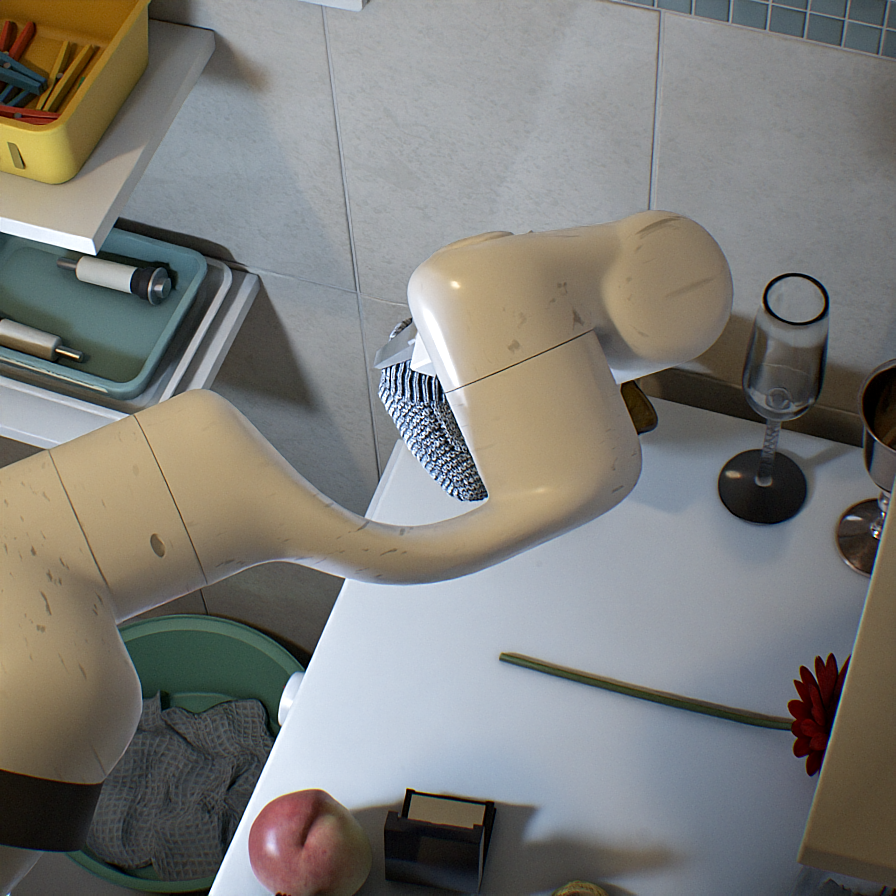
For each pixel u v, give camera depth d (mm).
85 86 1312
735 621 1364
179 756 2220
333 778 1317
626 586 1393
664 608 1378
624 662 1353
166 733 2231
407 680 1362
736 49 1258
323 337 1716
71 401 1584
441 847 1208
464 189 1482
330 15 1384
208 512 805
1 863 792
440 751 1323
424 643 1380
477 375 841
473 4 1321
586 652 1361
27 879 2156
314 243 1611
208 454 809
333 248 1607
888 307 1399
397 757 1323
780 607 1367
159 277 1644
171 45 1438
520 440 836
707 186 1374
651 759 1301
